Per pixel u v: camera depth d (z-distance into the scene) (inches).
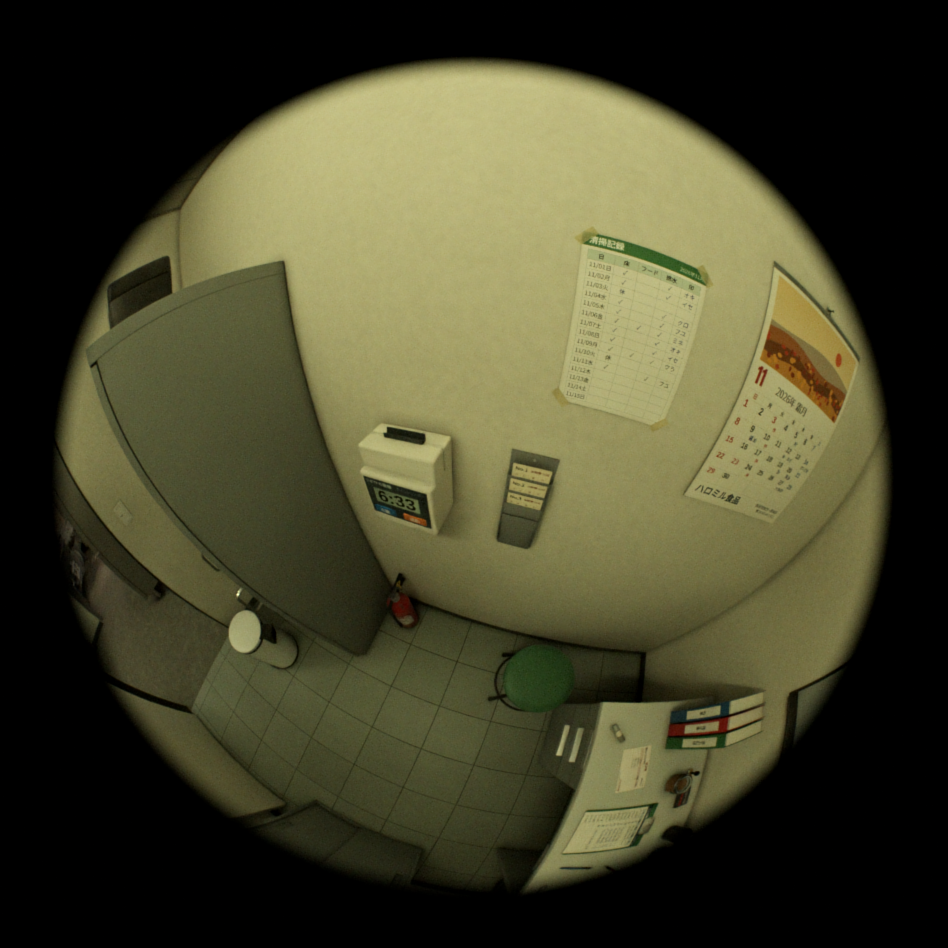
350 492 34.81
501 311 14.32
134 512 18.35
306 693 38.39
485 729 37.65
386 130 5.18
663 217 6.46
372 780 25.15
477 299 14.19
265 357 17.21
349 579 39.83
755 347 8.40
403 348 18.11
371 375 20.65
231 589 44.56
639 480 18.87
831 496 8.29
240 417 16.58
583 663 48.32
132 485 17.85
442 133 5.63
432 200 9.81
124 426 5.57
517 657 37.18
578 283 11.54
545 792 24.13
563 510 23.93
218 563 15.84
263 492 21.00
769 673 10.54
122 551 25.10
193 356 10.14
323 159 6.62
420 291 14.69
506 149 6.25
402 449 20.46
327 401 24.40
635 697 39.16
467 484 25.80
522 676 34.38
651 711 20.30
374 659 48.45
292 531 25.95
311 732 31.04
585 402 16.50
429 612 58.90
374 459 21.41
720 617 27.29
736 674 16.81
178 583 28.37
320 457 28.68
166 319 6.39
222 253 12.85
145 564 20.01
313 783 20.14
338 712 36.84
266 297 14.41
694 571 23.27
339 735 32.44
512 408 18.85
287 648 42.10
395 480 21.25
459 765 30.73
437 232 11.47
